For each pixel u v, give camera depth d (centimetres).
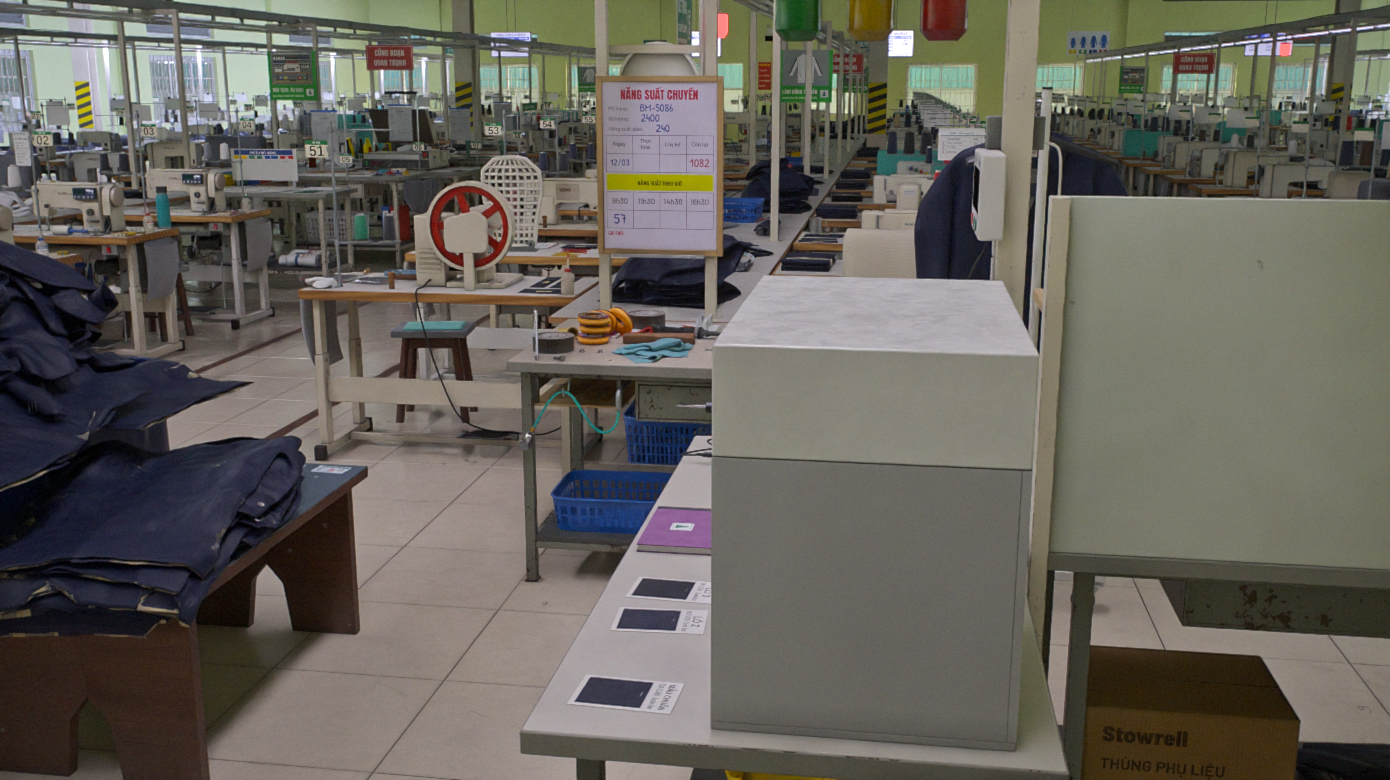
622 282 538.1
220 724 335.5
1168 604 413.7
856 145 1831.8
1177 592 250.8
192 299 990.4
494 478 544.3
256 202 894.1
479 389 557.8
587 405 422.8
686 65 475.1
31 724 308.2
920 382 153.0
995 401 152.2
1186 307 217.5
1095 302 219.6
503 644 383.5
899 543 157.7
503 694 352.1
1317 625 242.0
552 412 653.2
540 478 544.3
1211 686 266.1
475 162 1458.8
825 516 158.3
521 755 320.3
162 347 779.8
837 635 161.5
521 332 677.6
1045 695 176.3
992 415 152.6
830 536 158.8
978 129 612.8
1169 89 3080.6
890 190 842.9
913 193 707.2
